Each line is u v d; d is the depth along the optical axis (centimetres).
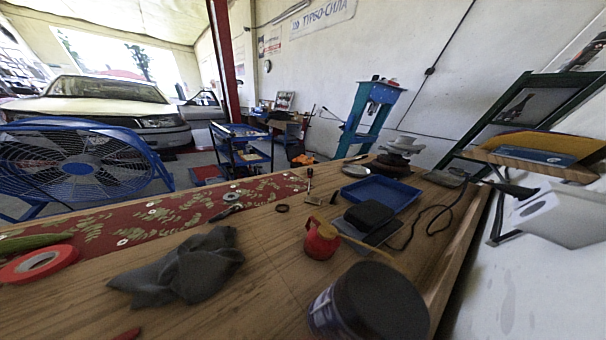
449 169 151.8
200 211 44.7
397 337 10.1
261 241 37.3
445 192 70.4
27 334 20.6
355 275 13.6
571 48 100.5
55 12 571.5
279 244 37.0
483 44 132.7
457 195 68.7
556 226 18.6
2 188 94.8
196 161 246.1
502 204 47.4
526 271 20.6
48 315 22.4
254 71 423.2
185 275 25.1
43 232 34.1
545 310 15.2
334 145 300.9
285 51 318.7
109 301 24.4
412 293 12.7
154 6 478.6
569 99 105.6
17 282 24.8
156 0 439.2
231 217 43.8
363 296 12.1
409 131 196.2
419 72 170.3
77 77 256.8
